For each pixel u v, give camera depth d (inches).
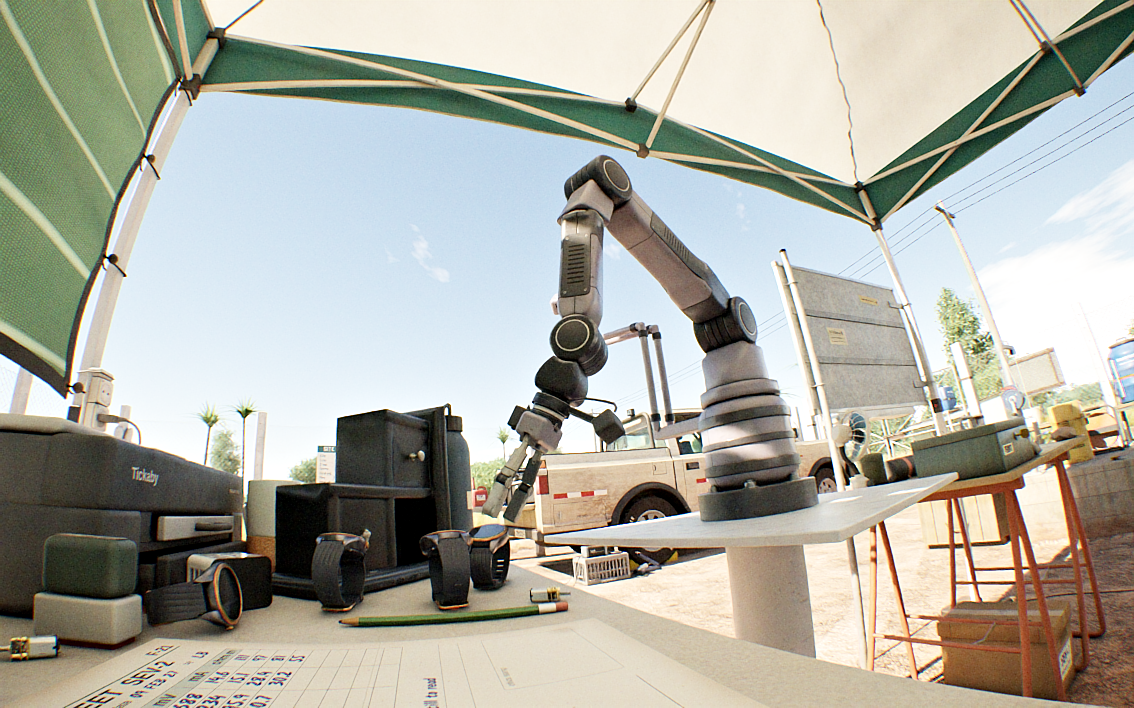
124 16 24.51
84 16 19.79
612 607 12.55
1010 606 38.72
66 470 8.98
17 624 6.75
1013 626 33.90
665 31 57.78
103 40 22.64
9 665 4.75
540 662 8.18
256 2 42.49
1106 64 38.58
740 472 26.29
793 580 24.02
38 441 8.82
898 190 76.89
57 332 23.56
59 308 23.61
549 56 57.53
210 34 41.57
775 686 5.75
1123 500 62.26
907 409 65.30
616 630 10.02
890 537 140.38
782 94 68.80
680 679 6.62
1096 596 35.77
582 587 150.30
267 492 21.00
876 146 76.07
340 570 15.95
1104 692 25.49
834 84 68.63
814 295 64.91
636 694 6.28
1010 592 59.76
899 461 51.62
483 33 53.30
